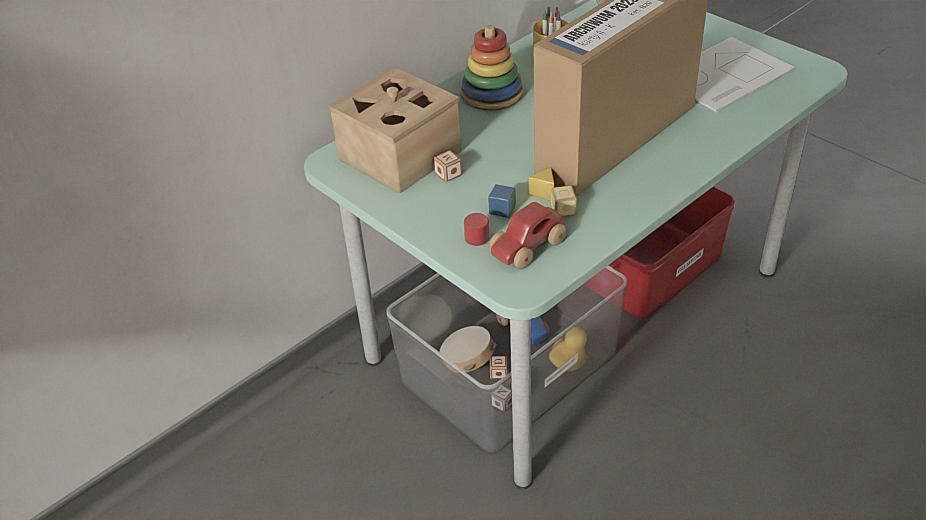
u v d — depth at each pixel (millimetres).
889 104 2561
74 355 1569
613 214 1513
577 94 1426
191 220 1605
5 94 1289
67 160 1397
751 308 2042
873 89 2616
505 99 1740
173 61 1441
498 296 1392
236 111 1564
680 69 1616
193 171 1560
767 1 3000
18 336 1479
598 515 1694
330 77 1669
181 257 1627
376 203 1564
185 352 1736
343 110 1573
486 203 1550
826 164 2388
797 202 2287
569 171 1529
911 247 2154
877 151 2415
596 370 1938
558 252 1455
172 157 1520
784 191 1952
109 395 1660
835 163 2389
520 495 1732
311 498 1750
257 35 1523
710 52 1840
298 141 1687
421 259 1483
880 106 2556
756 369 1919
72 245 1469
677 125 1680
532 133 1685
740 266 2137
